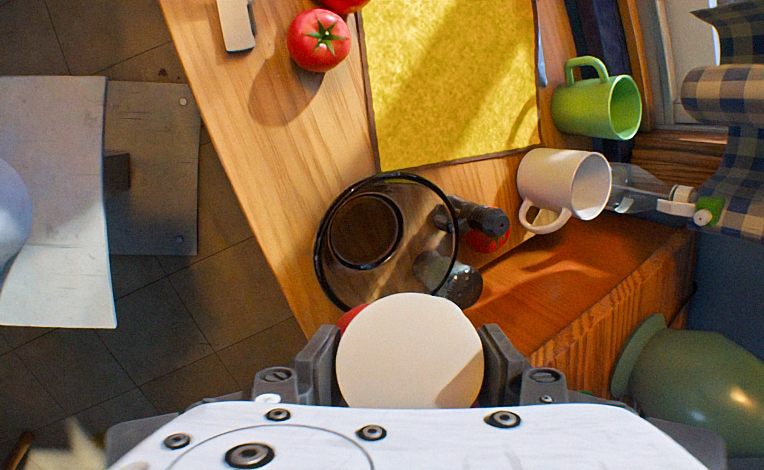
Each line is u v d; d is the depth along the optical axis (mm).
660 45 400
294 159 345
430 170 402
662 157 422
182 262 978
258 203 343
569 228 555
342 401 1302
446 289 349
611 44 410
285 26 310
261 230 350
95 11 727
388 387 114
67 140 353
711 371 275
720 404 252
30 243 359
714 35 331
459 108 394
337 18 286
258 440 53
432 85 375
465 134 405
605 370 377
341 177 367
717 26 271
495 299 464
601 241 489
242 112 317
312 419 62
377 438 54
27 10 652
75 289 393
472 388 110
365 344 121
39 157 343
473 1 368
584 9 403
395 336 121
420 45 360
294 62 322
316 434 56
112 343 944
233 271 1040
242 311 1078
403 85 364
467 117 400
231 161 324
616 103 414
